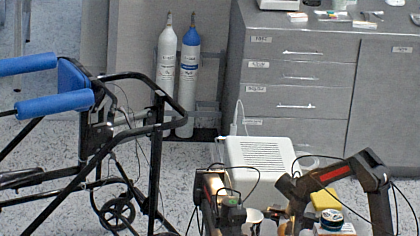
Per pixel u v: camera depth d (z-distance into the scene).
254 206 3.557
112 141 3.976
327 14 5.301
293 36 5.121
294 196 3.181
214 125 5.932
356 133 5.388
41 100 3.798
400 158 5.481
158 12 5.615
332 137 5.382
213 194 2.992
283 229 3.301
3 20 7.071
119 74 4.479
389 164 5.510
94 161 3.966
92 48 5.841
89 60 5.869
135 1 5.574
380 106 5.338
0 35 6.932
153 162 4.105
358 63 5.222
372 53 5.207
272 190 3.538
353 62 5.226
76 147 5.600
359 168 2.969
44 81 6.331
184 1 5.605
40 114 3.795
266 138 3.793
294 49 5.150
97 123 4.240
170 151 5.652
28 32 6.833
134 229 4.514
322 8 5.384
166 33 5.536
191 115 5.709
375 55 5.214
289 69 5.193
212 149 3.978
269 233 3.358
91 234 4.839
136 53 5.700
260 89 5.221
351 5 5.467
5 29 7.036
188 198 5.214
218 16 5.663
